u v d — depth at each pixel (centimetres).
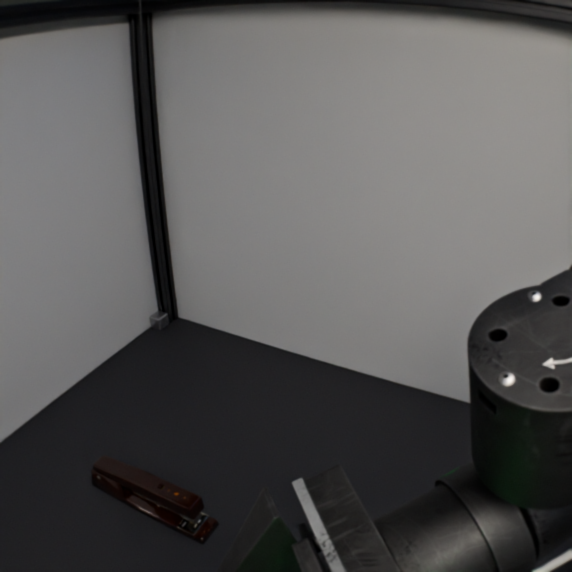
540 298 16.7
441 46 60.1
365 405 82.6
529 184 62.7
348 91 69.1
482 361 15.4
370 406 82.4
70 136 73.6
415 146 68.2
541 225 64.2
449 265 73.5
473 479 19.1
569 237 62.8
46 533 58.3
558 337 15.0
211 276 97.2
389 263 78.2
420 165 69.1
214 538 59.9
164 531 60.6
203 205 90.5
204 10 73.1
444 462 70.8
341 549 18.1
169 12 75.9
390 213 74.5
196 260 97.2
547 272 66.5
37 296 75.2
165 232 96.5
